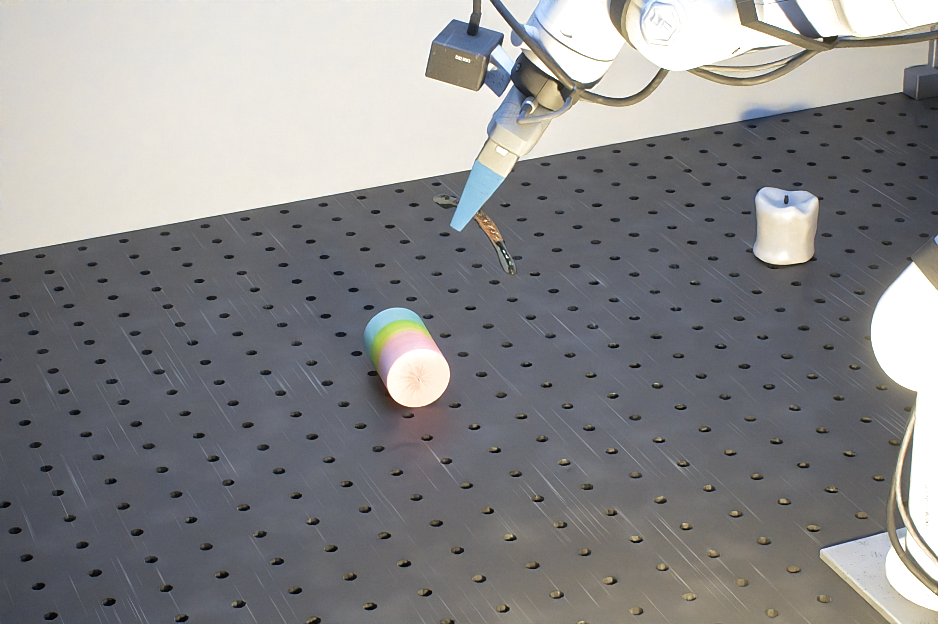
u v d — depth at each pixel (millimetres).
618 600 1784
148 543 1889
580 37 1621
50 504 1957
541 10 1637
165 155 2523
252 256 2465
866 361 2174
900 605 1747
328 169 2616
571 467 1992
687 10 1550
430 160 2667
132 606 1797
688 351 2207
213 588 1819
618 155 2726
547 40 1631
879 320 1610
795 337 2229
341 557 1859
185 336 2275
